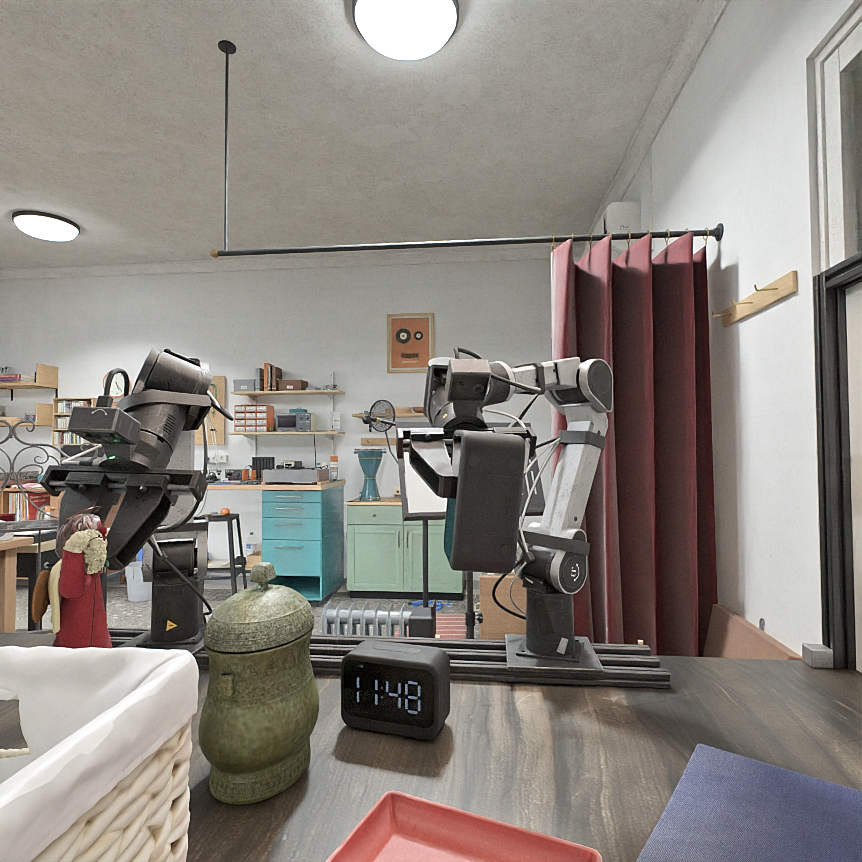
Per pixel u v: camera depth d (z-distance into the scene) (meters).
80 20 2.067
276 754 0.501
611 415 1.913
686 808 0.485
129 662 0.315
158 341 4.802
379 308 4.615
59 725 0.298
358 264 4.630
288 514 3.951
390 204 3.640
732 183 1.891
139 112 2.633
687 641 1.896
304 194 3.491
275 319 4.703
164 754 0.283
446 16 1.973
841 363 0.800
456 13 2.006
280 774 0.513
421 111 2.637
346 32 2.134
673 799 0.497
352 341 4.630
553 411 1.991
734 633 1.766
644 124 2.725
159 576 0.830
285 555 3.944
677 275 1.939
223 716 0.493
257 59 2.279
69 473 0.518
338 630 1.860
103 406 0.501
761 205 1.694
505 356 4.499
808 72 1.453
